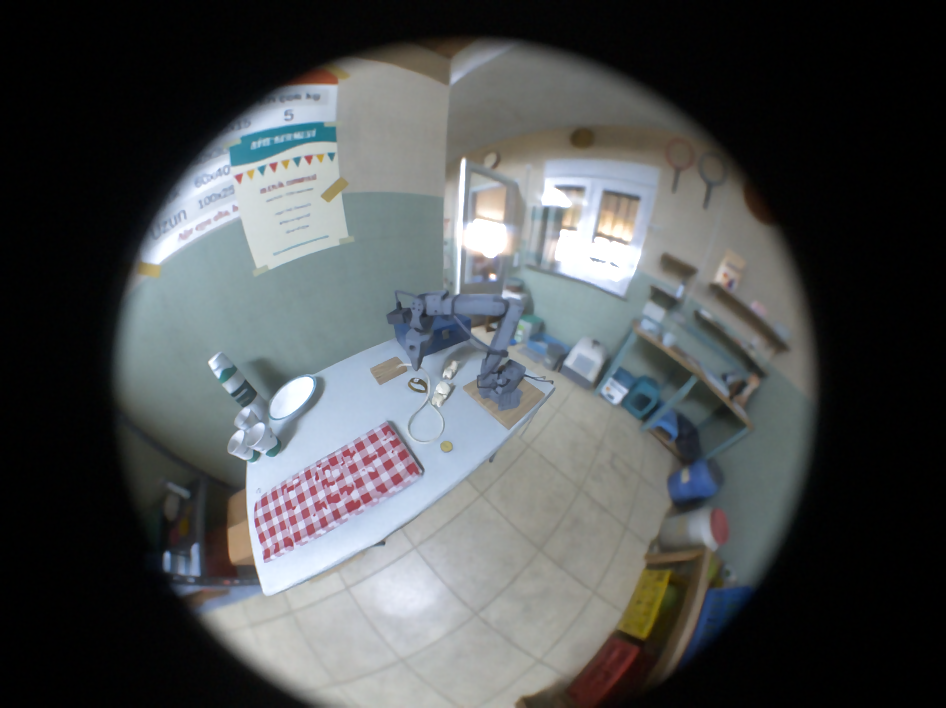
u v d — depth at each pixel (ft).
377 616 1.079
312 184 0.523
